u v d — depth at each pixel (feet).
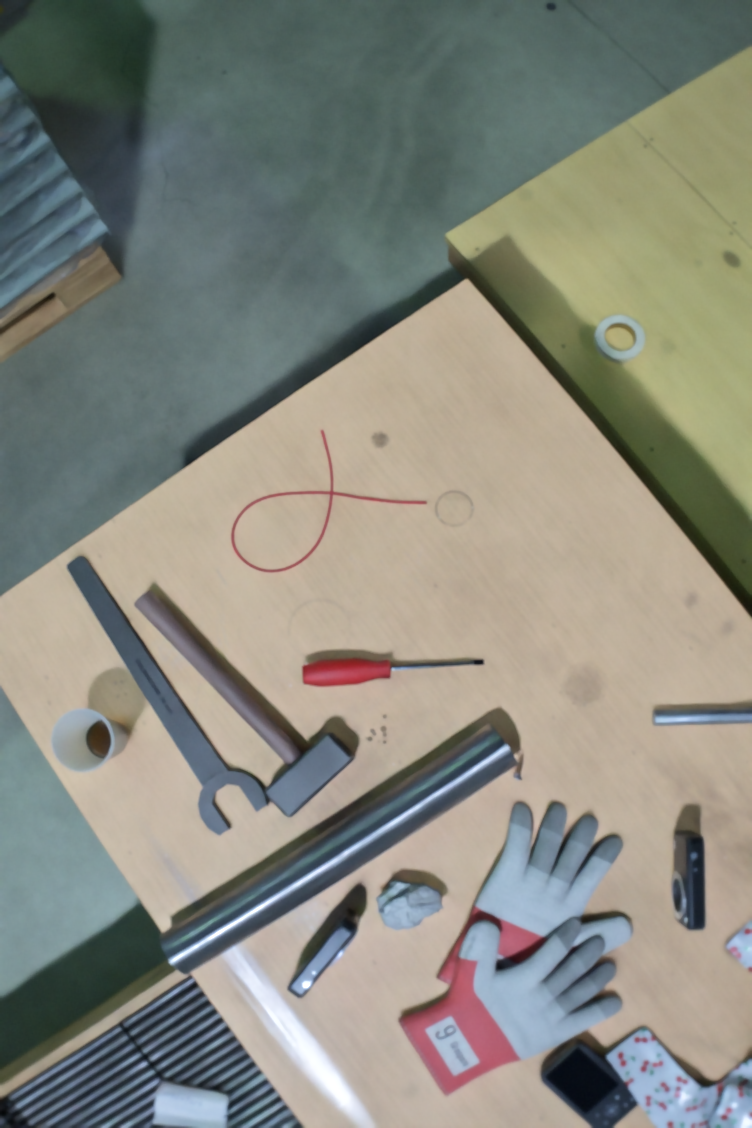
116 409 6.914
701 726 3.327
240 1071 5.179
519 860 3.191
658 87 7.027
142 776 3.497
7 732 6.511
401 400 3.689
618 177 6.438
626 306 6.237
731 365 6.082
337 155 7.164
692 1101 2.989
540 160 6.987
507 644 3.461
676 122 6.486
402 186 7.052
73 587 3.672
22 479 6.881
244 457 3.707
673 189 6.379
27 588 3.690
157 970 5.438
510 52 7.217
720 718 3.267
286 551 3.614
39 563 6.736
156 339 6.995
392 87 7.249
